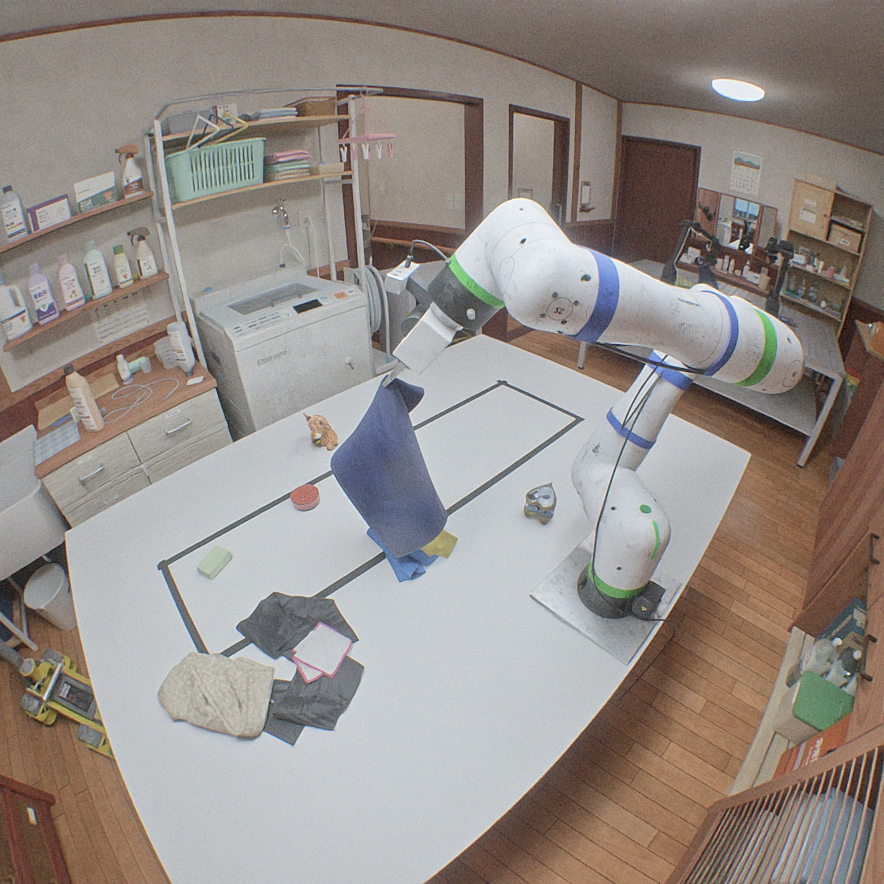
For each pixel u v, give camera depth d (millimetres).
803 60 1024
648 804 943
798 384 2677
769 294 3280
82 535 992
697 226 2298
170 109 1184
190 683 674
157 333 1635
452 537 1020
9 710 986
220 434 1539
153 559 949
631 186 3895
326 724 652
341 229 2107
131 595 851
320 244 2064
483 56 2072
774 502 1997
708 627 1459
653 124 3248
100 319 1412
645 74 2160
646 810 927
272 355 1469
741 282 3136
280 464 1263
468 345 1914
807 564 1622
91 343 1422
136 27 863
